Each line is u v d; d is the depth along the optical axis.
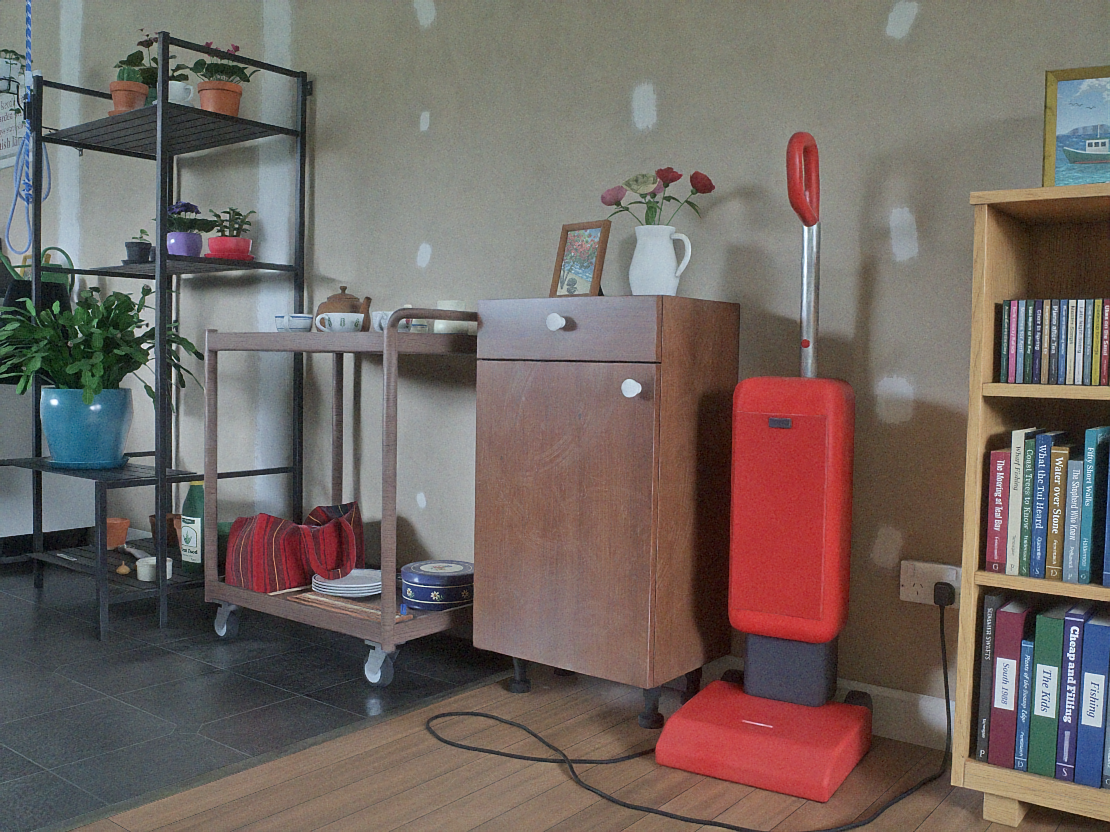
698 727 1.739
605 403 1.868
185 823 1.479
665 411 1.831
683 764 1.710
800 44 1.959
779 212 1.996
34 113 2.859
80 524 3.465
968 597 1.522
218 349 2.374
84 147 2.986
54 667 2.197
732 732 1.711
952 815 1.549
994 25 1.741
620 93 2.213
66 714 1.912
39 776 1.624
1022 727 1.492
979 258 1.500
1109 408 1.635
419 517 2.618
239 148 3.037
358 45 2.711
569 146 2.299
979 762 1.529
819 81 1.938
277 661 2.292
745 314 2.047
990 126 1.751
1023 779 1.481
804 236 1.861
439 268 2.552
